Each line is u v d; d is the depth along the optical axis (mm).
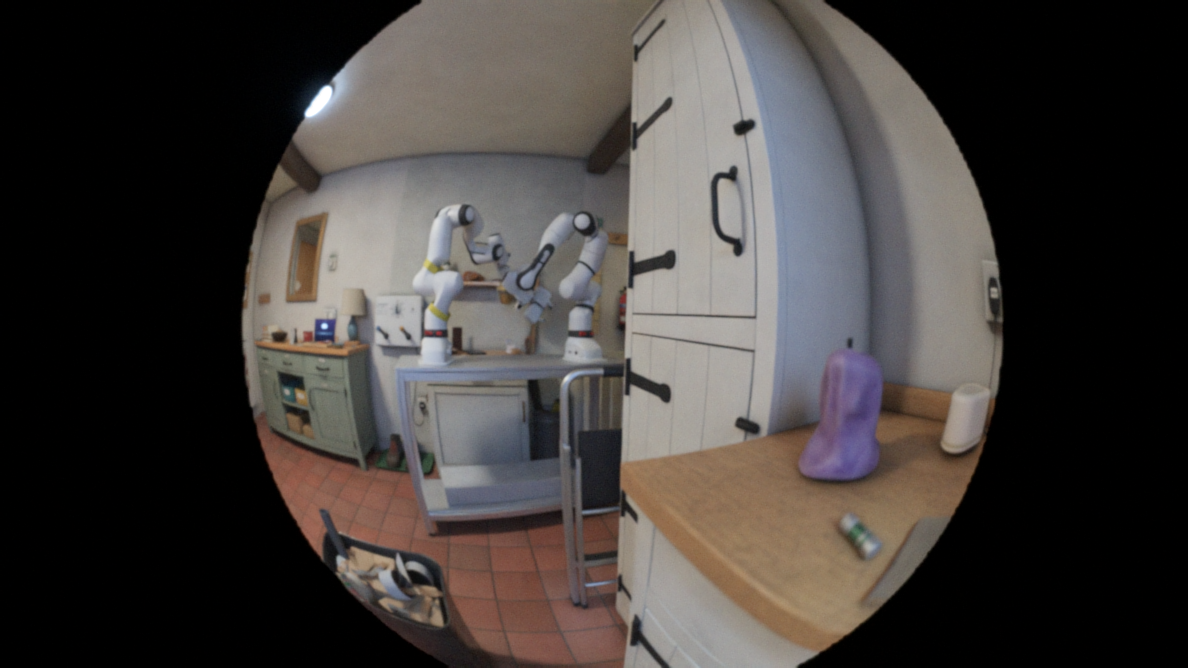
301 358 1332
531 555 1213
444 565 964
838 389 249
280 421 1159
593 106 1645
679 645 213
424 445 2082
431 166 2019
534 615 798
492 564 1081
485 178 2182
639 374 775
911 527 111
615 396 2589
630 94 1511
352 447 1501
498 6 649
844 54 355
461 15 622
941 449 205
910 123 280
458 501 1308
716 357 509
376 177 1844
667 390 645
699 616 199
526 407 1955
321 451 1467
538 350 2383
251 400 786
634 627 300
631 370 819
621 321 2501
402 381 1133
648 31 711
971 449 138
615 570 1161
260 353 1049
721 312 499
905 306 405
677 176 617
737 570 148
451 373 1250
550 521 1541
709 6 411
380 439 1945
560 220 1636
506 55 1056
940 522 73
